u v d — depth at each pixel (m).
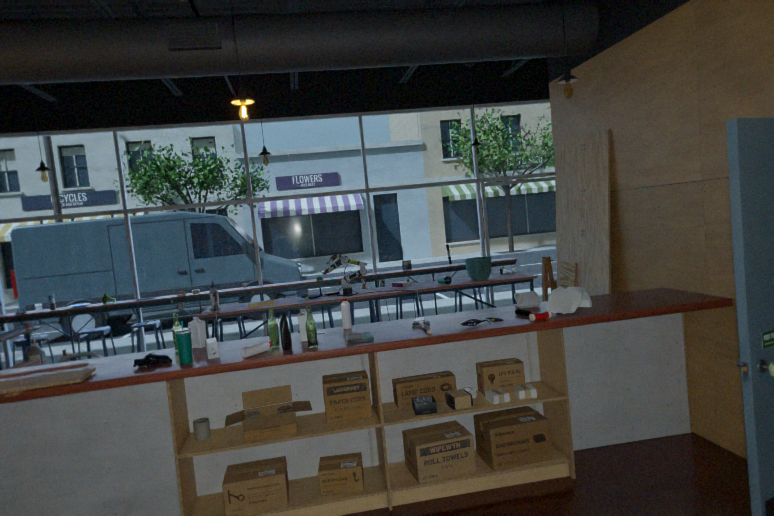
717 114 3.810
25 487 3.668
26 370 3.739
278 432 3.572
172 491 3.810
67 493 3.709
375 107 8.462
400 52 4.874
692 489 3.578
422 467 3.677
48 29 4.398
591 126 5.348
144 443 3.767
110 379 3.248
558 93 5.914
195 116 8.069
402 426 4.037
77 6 5.771
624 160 4.885
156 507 3.800
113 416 3.728
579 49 5.200
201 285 11.868
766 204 2.601
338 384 3.699
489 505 3.591
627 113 4.777
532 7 5.017
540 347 4.117
